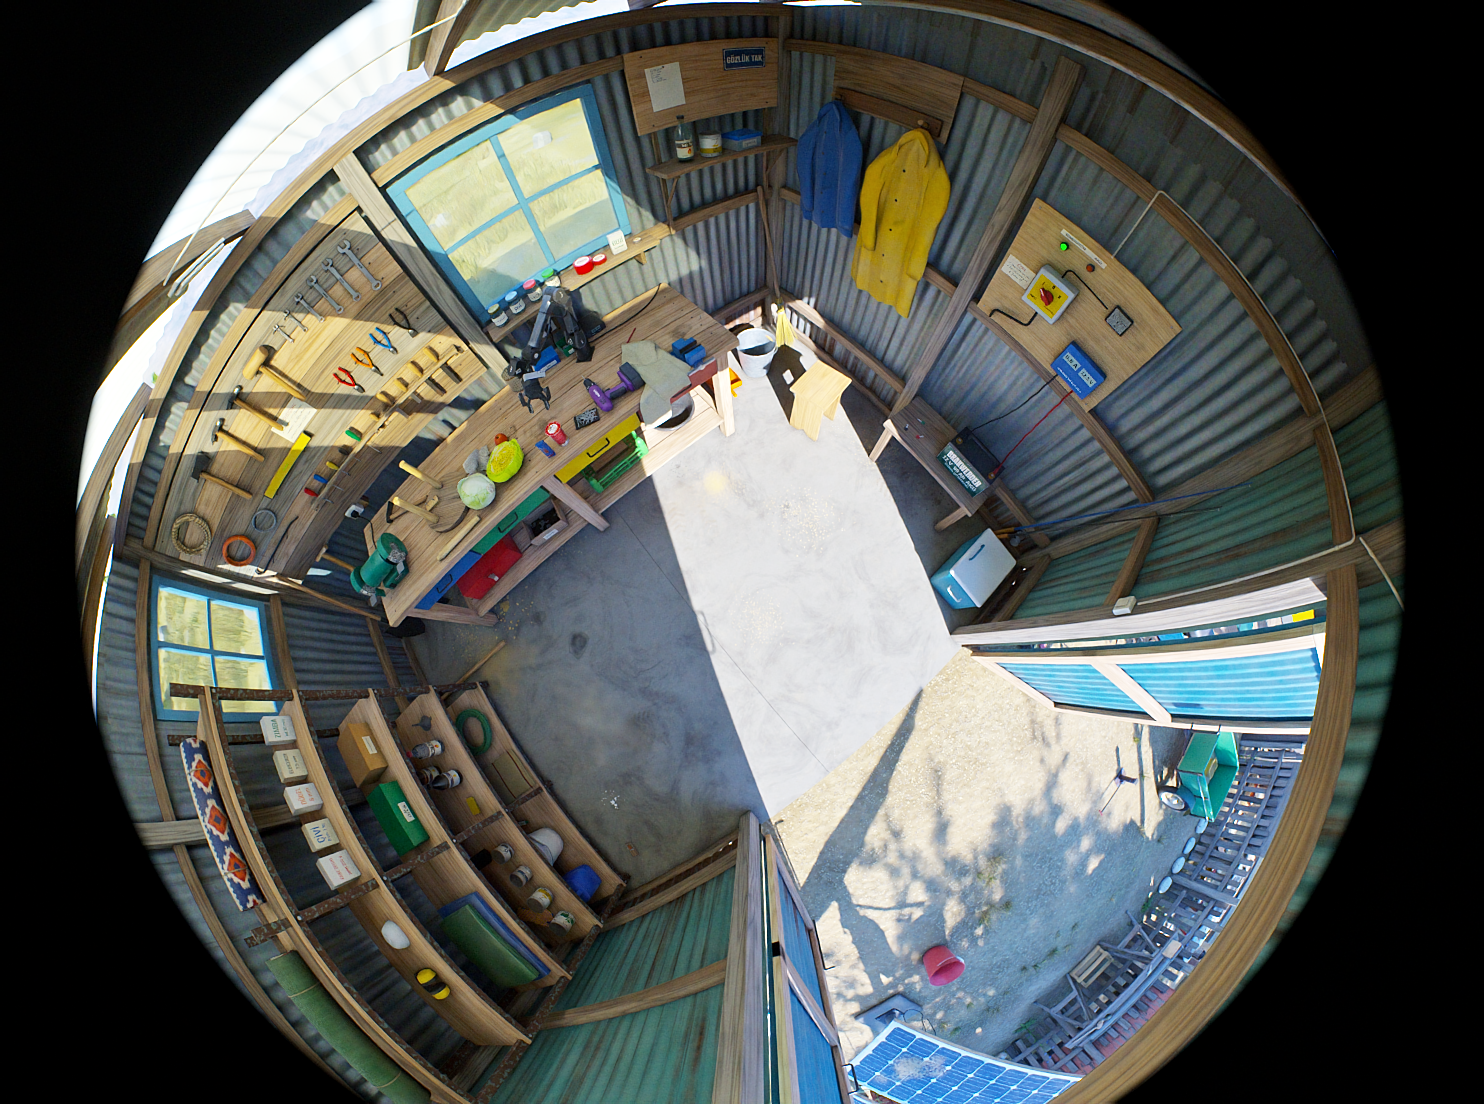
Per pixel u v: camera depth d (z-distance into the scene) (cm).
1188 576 69.2
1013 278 102.0
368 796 93.3
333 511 124.4
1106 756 179.7
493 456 140.0
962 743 193.7
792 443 242.1
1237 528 53.8
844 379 205.3
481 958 77.2
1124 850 153.1
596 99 70.8
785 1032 48.1
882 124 88.1
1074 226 64.8
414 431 138.8
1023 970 132.2
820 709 203.3
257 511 81.9
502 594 203.5
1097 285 73.9
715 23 51.3
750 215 172.6
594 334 164.0
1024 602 174.7
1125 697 114.6
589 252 134.7
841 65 65.7
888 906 168.5
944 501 229.7
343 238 50.8
